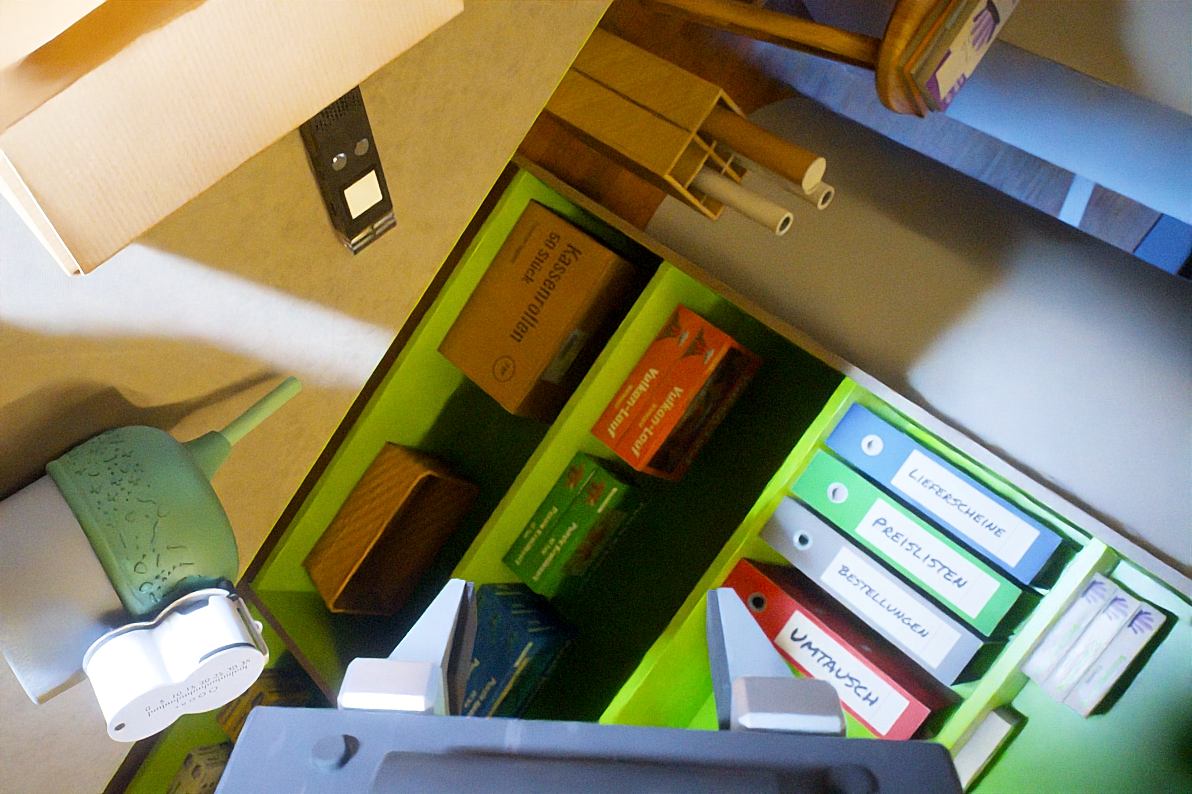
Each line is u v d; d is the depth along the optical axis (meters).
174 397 0.446
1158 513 1.857
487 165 0.499
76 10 0.271
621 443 1.838
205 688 0.371
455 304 2.030
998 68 2.105
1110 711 1.611
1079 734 1.626
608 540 1.948
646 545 2.071
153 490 0.382
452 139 0.474
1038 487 1.389
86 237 0.313
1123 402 1.938
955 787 0.154
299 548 2.117
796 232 2.338
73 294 0.386
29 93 0.277
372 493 2.097
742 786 0.141
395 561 2.282
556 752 0.166
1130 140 2.033
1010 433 2.011
